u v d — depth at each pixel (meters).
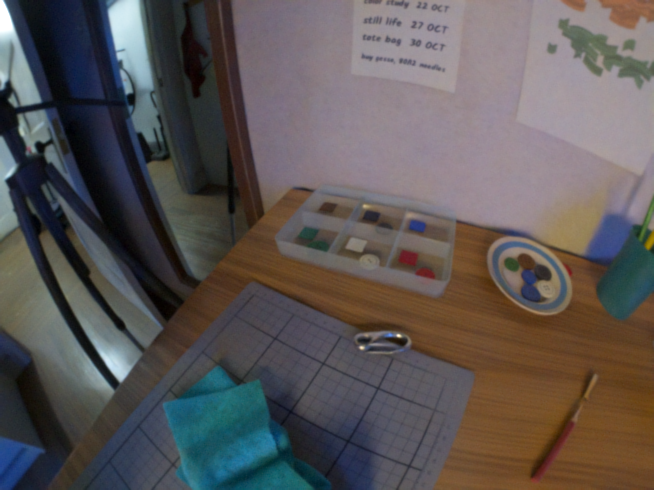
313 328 0.248
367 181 0.405
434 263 0.303
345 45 0.282
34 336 0.991
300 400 0.197
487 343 0.221
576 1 0.126
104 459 0.137
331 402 0.195
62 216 2.110
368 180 0.403
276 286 0.292
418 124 0.317
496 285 0.271
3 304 1.161
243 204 0.507
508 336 0.222
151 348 0.233
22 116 0.625
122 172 0.693
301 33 0.288
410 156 0.351
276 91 0.362
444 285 0.252
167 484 0.134
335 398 0.197
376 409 0.188
